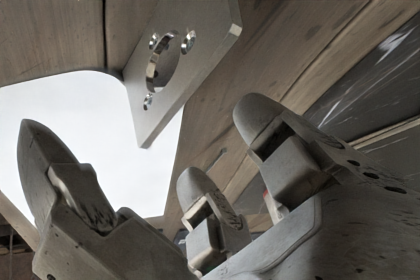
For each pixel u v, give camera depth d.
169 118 0.150
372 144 0.315
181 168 0.329
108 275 0.063
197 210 0.166
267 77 0.212
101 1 0.155
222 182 0.367
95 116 0.241
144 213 0.432
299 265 0.063
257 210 0.458
